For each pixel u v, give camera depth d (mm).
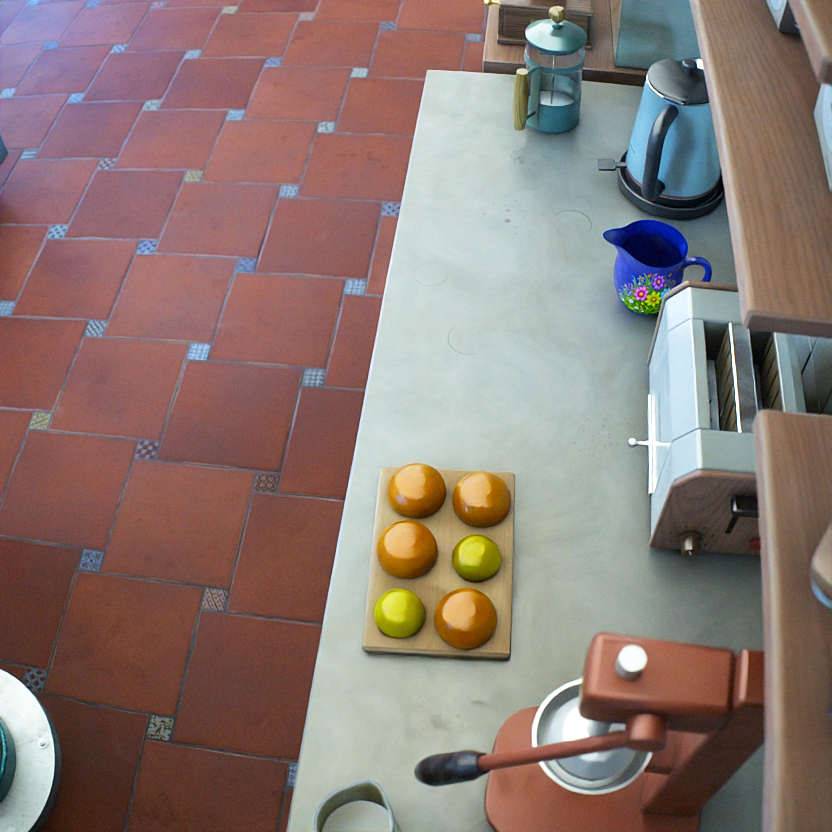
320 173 2931
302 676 2047
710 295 1176
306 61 3284
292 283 2677
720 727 733
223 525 2260
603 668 721
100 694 2030
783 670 624
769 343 1159
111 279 2720
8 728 1934
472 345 1379
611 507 1226
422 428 1304
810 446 725
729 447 1051
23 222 2884
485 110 1680
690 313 1162
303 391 2468
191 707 2012
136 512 2287
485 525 1192
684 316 1168
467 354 1371
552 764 882
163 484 2329
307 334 2572
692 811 953
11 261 2789
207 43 3391
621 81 1763
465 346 1379
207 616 2132
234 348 2556
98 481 2340
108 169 3003
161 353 2557
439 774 888
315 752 1063
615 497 1234
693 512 1094
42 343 2597
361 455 1283
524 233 1501
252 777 1922
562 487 1245
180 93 3215
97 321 2632
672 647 728
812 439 728
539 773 1018
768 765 600
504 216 1524
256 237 2785
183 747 1961
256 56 3319
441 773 886
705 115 1368
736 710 698
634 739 705
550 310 1411
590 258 1467
